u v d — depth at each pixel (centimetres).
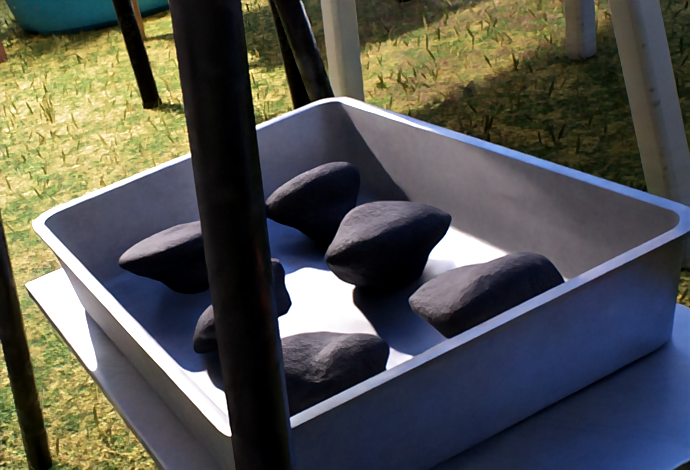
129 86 223.3
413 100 167.9
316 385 58.5
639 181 122.7
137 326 63.5
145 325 80.2
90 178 177.0
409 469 55.7
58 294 90.3
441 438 55.7
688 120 133.7
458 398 54.9
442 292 63.5
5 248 92.6
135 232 88.1
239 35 33.6
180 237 79.0
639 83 99.2
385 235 70.8
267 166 91.0
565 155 134.4
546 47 173.2
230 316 37.0
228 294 36.6
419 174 82.2
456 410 55.3
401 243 70.8
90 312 82.4
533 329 55.0
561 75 160.0
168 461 64.2
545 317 55.0
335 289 77.1
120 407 71.2
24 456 106.1
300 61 98.0
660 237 56.2
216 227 35.7
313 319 74.1
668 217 58.9
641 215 60.9
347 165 83.2
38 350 126.0
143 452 101.0
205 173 35.1
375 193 89.6
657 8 97.6
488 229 75.8
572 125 142.2
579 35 160.2
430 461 56.2
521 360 55.7
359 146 89.9
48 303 89.2
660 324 59.4
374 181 89.4
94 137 197.3
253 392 38.0
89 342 80.9
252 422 38.5
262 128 90.0
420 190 82.9
